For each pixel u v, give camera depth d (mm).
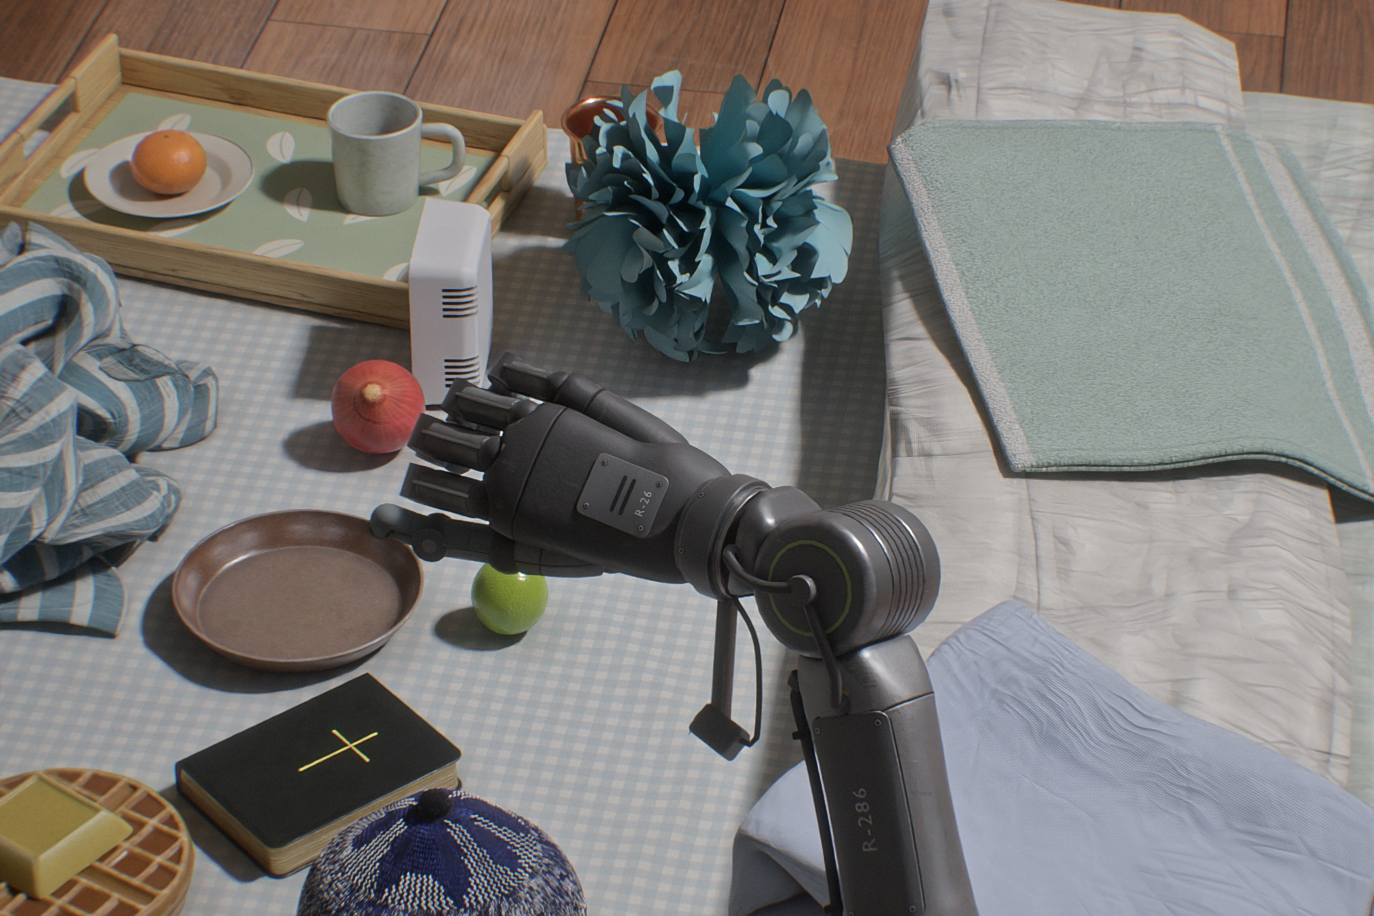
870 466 2778
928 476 2545
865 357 2893
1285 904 2172
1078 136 2892
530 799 2459
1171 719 2249
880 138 4235
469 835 2232
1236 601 2419
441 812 2231
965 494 2520
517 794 2463
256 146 3131
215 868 2398
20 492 2526
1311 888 2185
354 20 4446
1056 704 2251
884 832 1837
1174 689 2351
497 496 1902
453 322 2781
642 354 2898
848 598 1819
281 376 2868
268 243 3005
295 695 2540
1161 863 2191
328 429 2809
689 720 2526
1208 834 2211
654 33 4431
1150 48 3045
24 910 2302
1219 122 2969
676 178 2831
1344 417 2666
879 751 1834
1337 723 2356
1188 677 2358
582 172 2827
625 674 2567
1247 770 2224
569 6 4484
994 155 2853
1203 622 2398
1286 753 2315
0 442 2546
